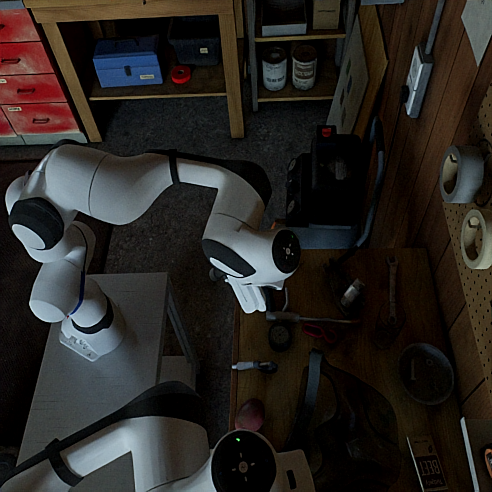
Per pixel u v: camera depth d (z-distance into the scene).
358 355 1.252
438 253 1.313
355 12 2.660
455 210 1.120
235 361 1.268
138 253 2.586
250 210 0.797
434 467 1.086
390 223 1.872
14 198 0.929
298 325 1.310
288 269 0.786
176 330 1.816
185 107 3.200
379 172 1.537
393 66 1.805
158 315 1.481
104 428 0.547
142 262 2.553
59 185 0.803
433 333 1.270
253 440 0.487
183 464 0.507
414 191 1.539
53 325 1.489
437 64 1.310
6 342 2.350
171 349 2.273
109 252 2.604
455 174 1.017
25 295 2.488
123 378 1.379
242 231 0.781
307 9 2.831
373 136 1.714
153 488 0.499
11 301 2.475
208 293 2.422
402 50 1.674
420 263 1.387
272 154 2.910
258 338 1.298
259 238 0.779
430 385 1.190
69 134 3.030
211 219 0.803
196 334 2.305
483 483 0.809
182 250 2.576
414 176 1.538
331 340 1.272
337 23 2.679
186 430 0.531
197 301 2.402
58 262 1.140
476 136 0.998
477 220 0.911
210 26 2.933
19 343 2.342
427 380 1.201
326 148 1.686
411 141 1.570
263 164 2.871
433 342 1.256
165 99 3.260
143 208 0.835
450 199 0.974
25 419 2.137
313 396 1.104
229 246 0.776
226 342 2.272
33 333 2.366
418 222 1.498
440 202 1.293
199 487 0.472
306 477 0.602
